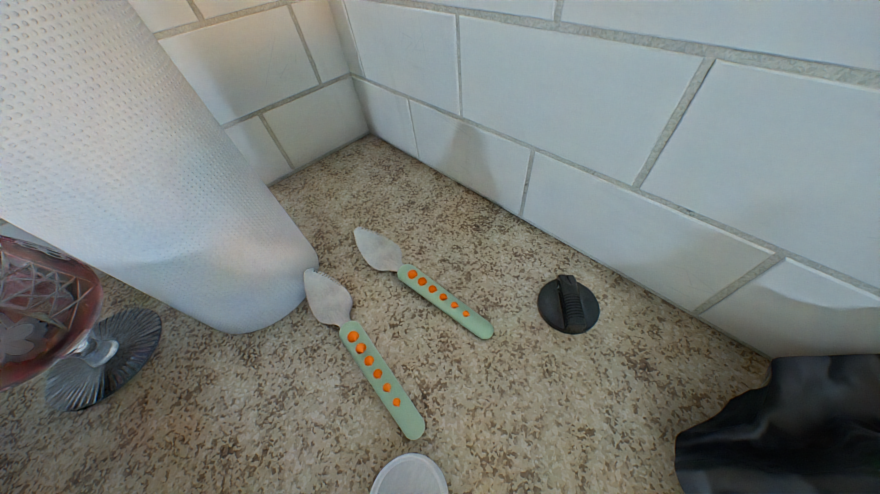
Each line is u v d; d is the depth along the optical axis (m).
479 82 0.210
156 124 0.122
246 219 0.171
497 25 0.174
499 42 0.180
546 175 0.218
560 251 0.247
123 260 0.139
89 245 0.128
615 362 0.187
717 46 0.115
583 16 0.140
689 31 0.117
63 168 0.105
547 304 0.211
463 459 0.162
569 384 0.181
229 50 0.249
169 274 0.153
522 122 0.204
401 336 0.210
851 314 0.134
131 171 0.119
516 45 0.173
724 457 0.134
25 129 0.094
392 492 0.150
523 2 0.155
